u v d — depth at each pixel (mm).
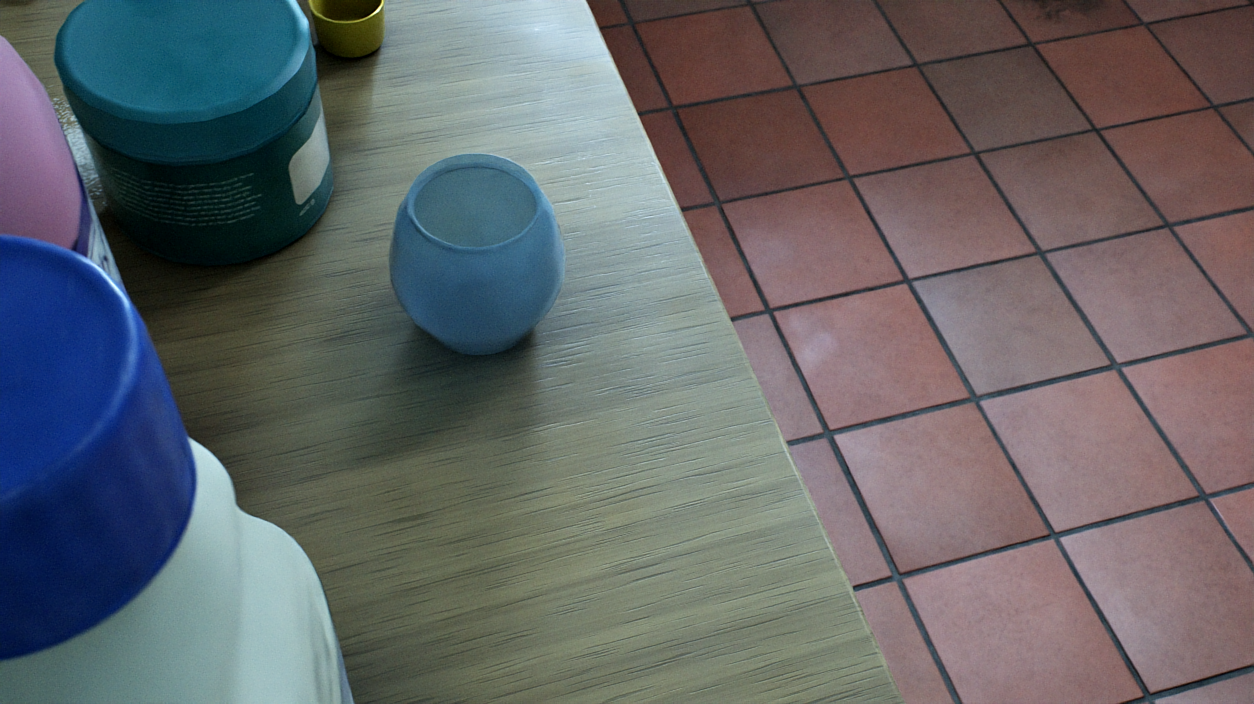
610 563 477
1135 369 1708
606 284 558
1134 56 2099
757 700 449
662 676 452
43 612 211
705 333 545
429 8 662
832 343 1702
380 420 508
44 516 196
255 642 260
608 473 500
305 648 279
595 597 468
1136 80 2063
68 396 201
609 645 457
